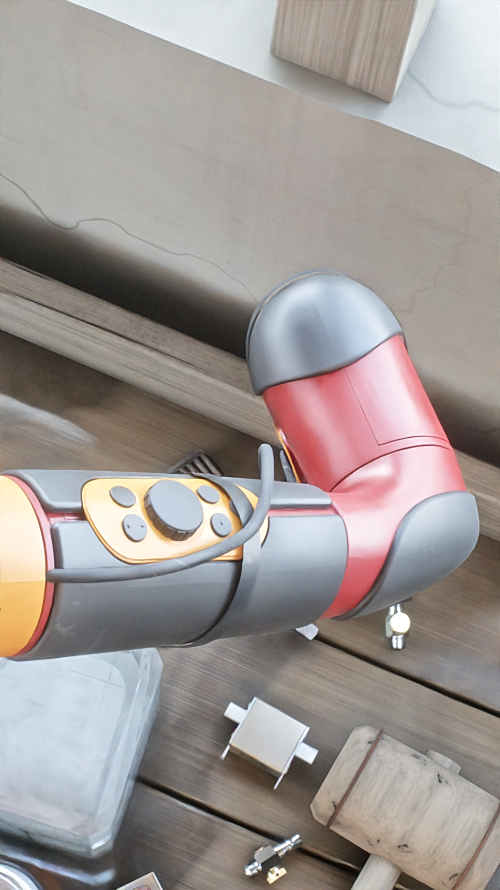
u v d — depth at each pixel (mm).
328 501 1026
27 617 906
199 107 1345
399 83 1270
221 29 1286
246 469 1648
